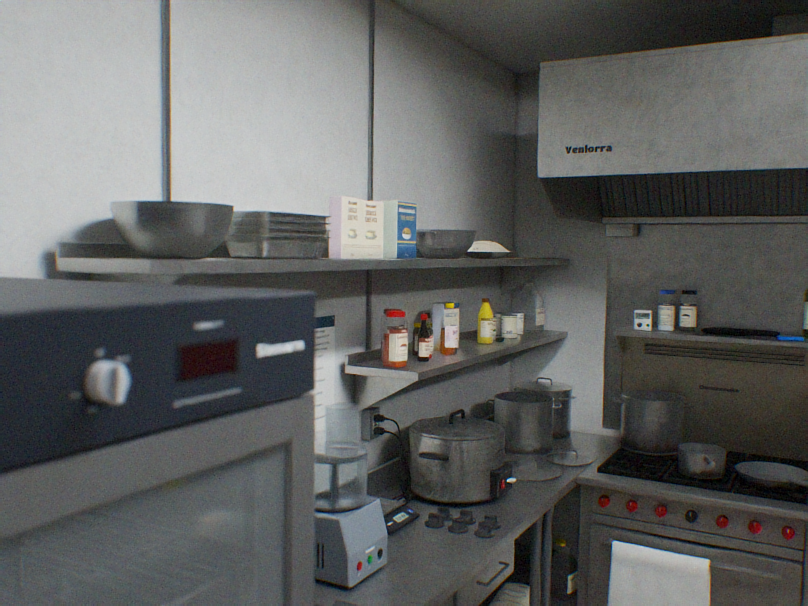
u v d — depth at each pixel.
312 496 1.218
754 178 3.356
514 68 3.981
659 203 3.613
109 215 1.844
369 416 2.866
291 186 2.455
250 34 2.253
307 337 1.188
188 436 0.975
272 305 1.110
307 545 1.212
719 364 3.589
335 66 2.637
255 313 1.078
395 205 2.607
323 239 2.176
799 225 3.485
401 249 2.645
